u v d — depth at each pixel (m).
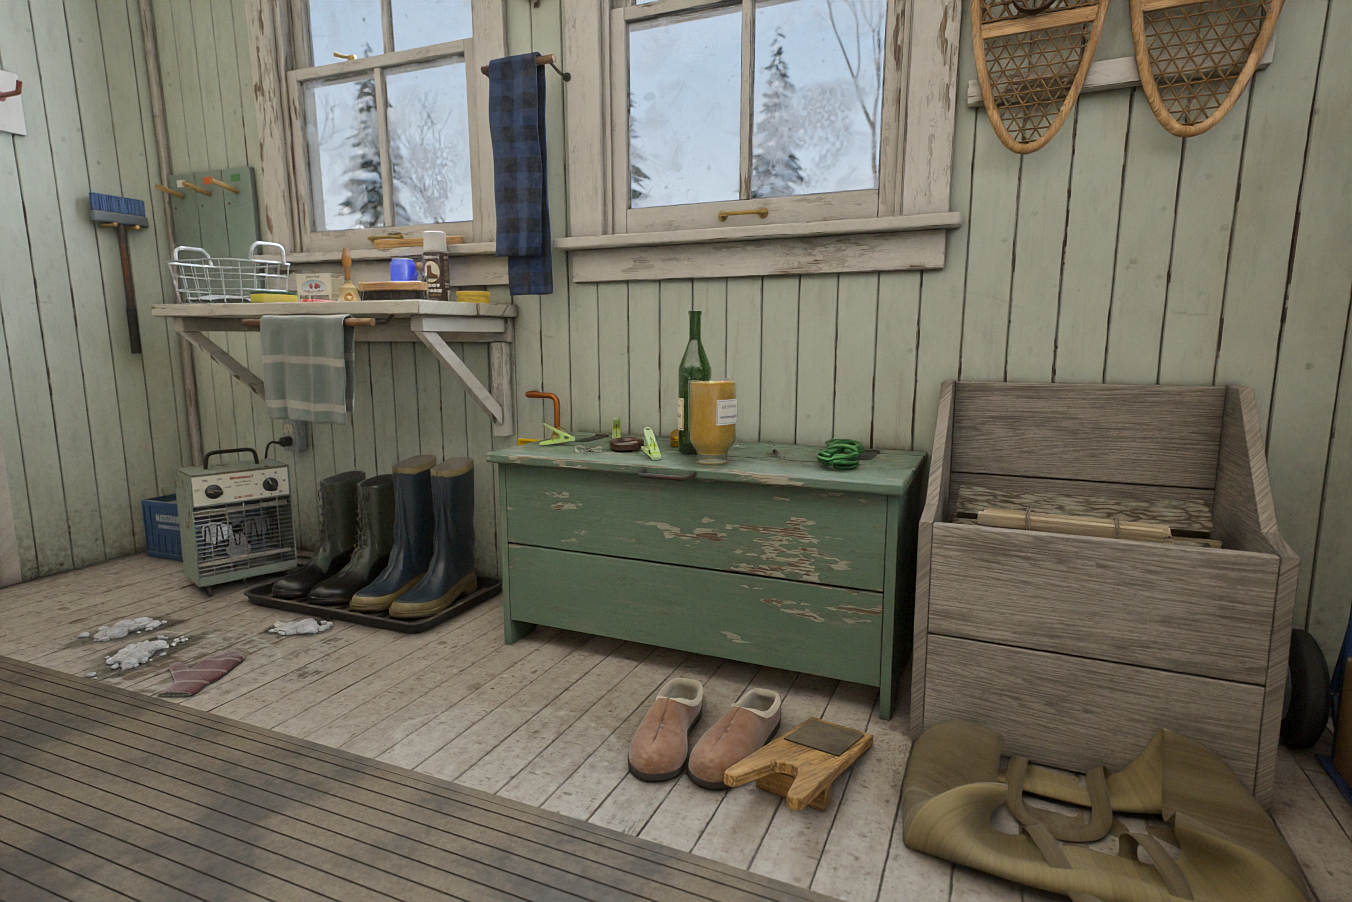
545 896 0.979
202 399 2.648
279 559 2.220
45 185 2.250
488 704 1.487
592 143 1.882
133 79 2.449
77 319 2.339
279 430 2.516
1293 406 1.406
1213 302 1.431
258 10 2.261
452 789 1.207
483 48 1.970
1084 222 1.496
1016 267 1.554
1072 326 1.529
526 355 2.075
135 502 2.522
